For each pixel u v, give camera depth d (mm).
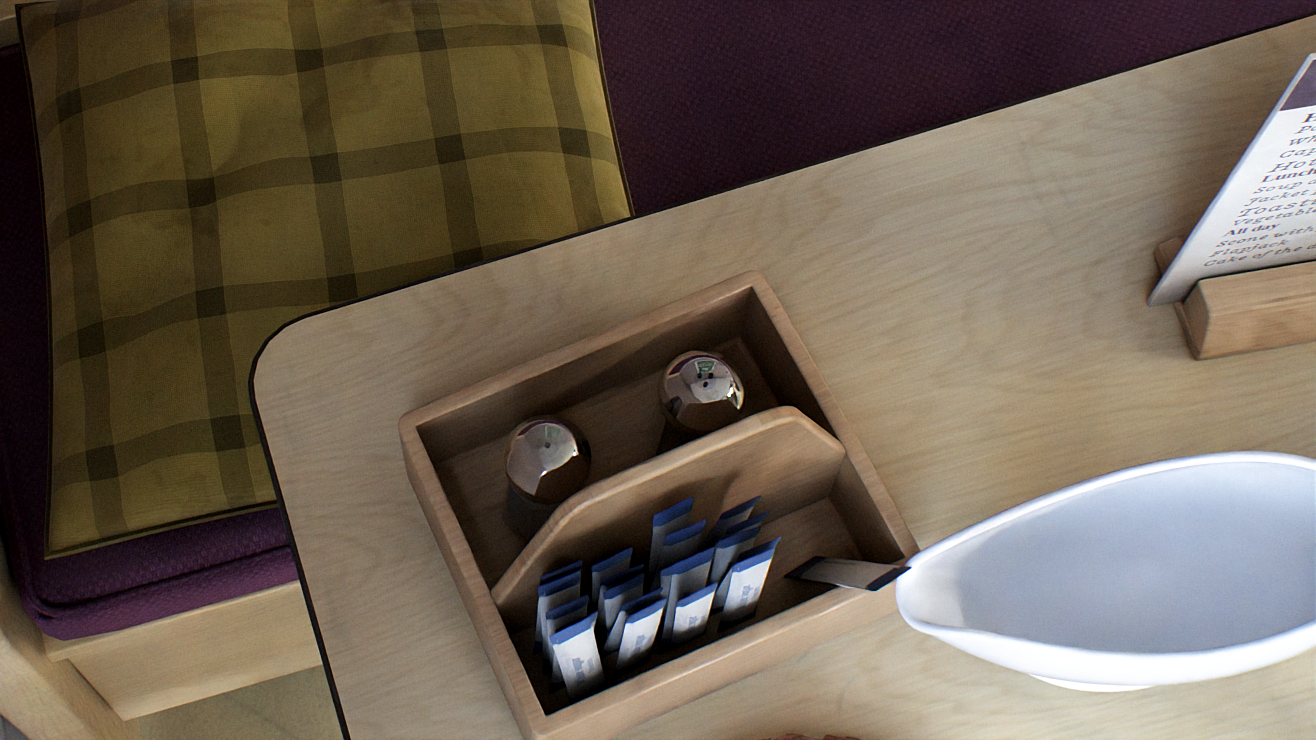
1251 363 845
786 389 824
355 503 845
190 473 1073
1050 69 1253
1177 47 1248
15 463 1186
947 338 861
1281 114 702
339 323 887
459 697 802
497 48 1163
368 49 1160
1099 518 776
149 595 1141
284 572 1156
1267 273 829
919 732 782
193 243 1120
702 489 735
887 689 791
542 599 717
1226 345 837
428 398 866
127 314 1116
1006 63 1259
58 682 1234
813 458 761
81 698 1303
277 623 1344
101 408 1096
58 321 1133
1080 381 847
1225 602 772
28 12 1248
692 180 1244
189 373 1081
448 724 797
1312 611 748
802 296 876
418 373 872
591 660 733
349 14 1188
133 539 1149
